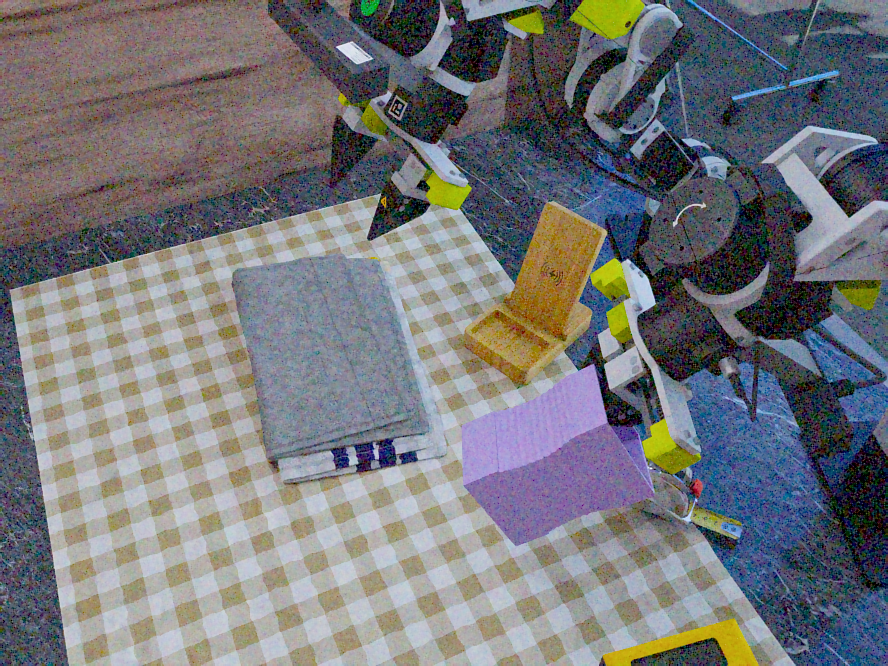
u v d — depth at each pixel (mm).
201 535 770
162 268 1014
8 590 730
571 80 790
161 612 719
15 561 748
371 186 1136
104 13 892
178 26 936
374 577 747
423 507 797
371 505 797
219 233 1062
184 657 693
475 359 927
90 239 1048
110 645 698
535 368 896
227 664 690
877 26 3349
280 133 1088
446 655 700
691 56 3139
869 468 787
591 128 797
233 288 983
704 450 851
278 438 812
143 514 784
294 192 1123
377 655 699
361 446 823
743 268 475
